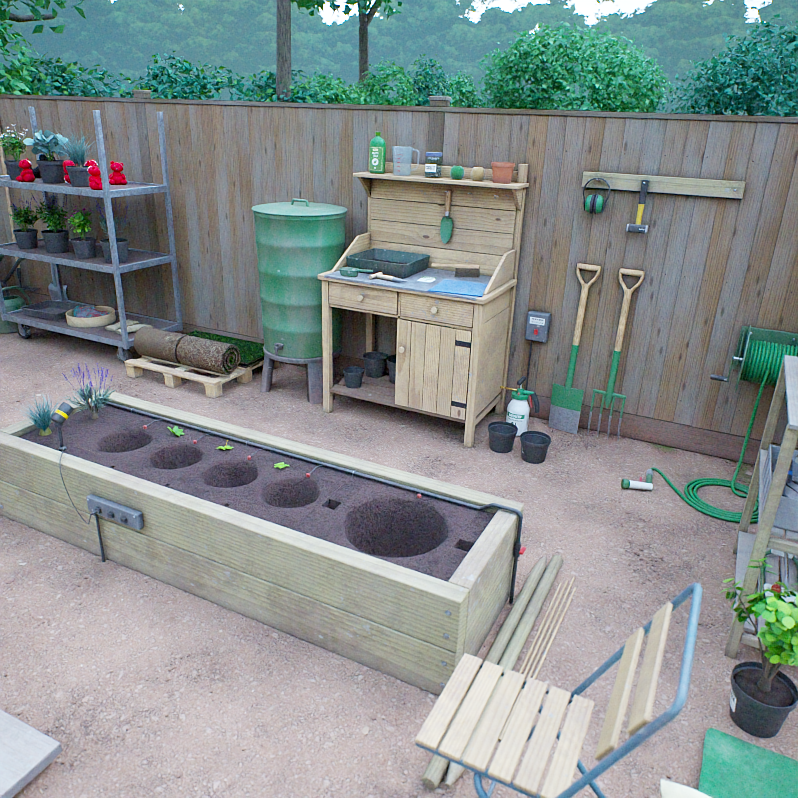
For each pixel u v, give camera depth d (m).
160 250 5.295
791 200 3.314
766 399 3.663
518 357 4.236
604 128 3.589
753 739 2.107
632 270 3.733
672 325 3.756
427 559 2.298
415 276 3.982
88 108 5.151
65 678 2.244
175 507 2.520
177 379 4.601
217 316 5.252
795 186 3.288
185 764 1.965
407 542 2.714
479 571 2.195
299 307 4.173
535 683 1.700
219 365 4.444
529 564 2.899
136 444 3.164
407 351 3.876
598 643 2.473
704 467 3.767
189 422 3.180
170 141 4.903
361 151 4.257
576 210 3.785
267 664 2.329
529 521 3.210
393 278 3.821
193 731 2.069
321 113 4.296
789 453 2.110
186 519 2.514
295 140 4.443
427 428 4.125
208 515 2.451
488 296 3.601
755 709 2.071
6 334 5.530
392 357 4.415
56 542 2.936
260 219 4.050
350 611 2.280
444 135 3.982
